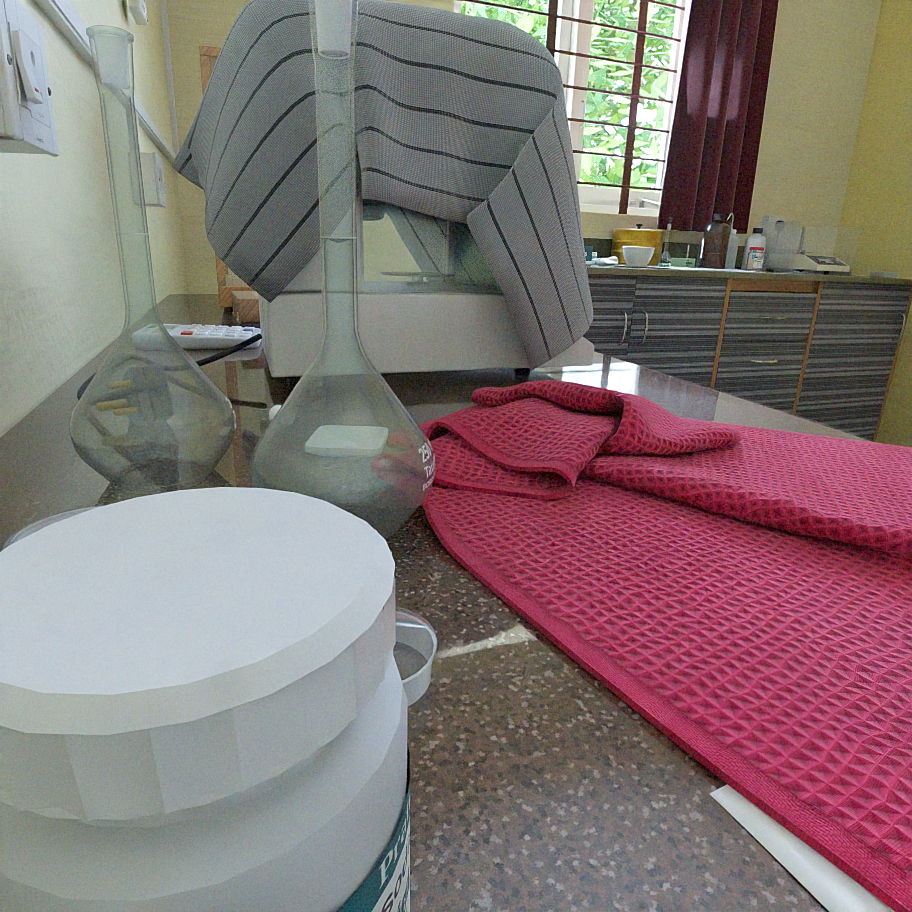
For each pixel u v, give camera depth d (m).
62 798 0.052
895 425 2.747
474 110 0.497
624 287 1.944
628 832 0.137
